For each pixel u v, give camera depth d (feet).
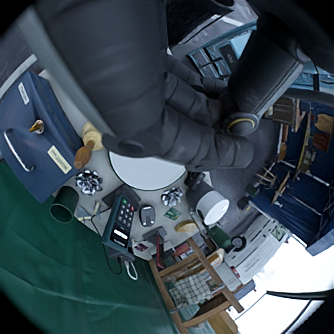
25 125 0.384
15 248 0.314
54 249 0.779
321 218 2.984
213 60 1.716
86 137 0.690
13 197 0.555
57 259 0.721
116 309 0.773
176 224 1.758
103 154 0.964
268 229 10.460
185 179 1.428
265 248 9.013
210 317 0.812
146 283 1.894
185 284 1.312
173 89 0.175
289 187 6.060
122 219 0.916
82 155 0.477
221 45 0.870
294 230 4.094
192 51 2.012
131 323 0.671
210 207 1.133
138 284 1.648
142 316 0.922
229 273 9.346
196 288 1.196
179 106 0.198
